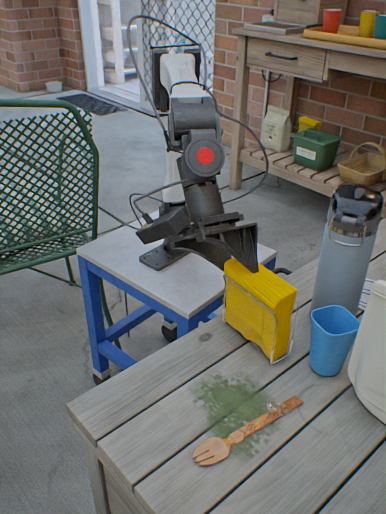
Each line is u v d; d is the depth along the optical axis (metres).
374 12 1.926
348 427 0.671
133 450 0.636
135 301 1.809
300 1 2.211
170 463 0.621
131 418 0.685
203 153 0.666
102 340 1.326
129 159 3.041
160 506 0.573
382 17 1.794
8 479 1.194
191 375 0.751
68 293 1.846
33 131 0.996
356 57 1.879
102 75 4.598
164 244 1.149
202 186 0.740
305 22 2.230
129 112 3.924
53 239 1.213
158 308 1.033
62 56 4.524
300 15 2.237
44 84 4.522
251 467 0.617
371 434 0.662
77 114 1.018
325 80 2.043
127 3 4.785
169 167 1.015
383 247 1.087
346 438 0.656
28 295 1.832
